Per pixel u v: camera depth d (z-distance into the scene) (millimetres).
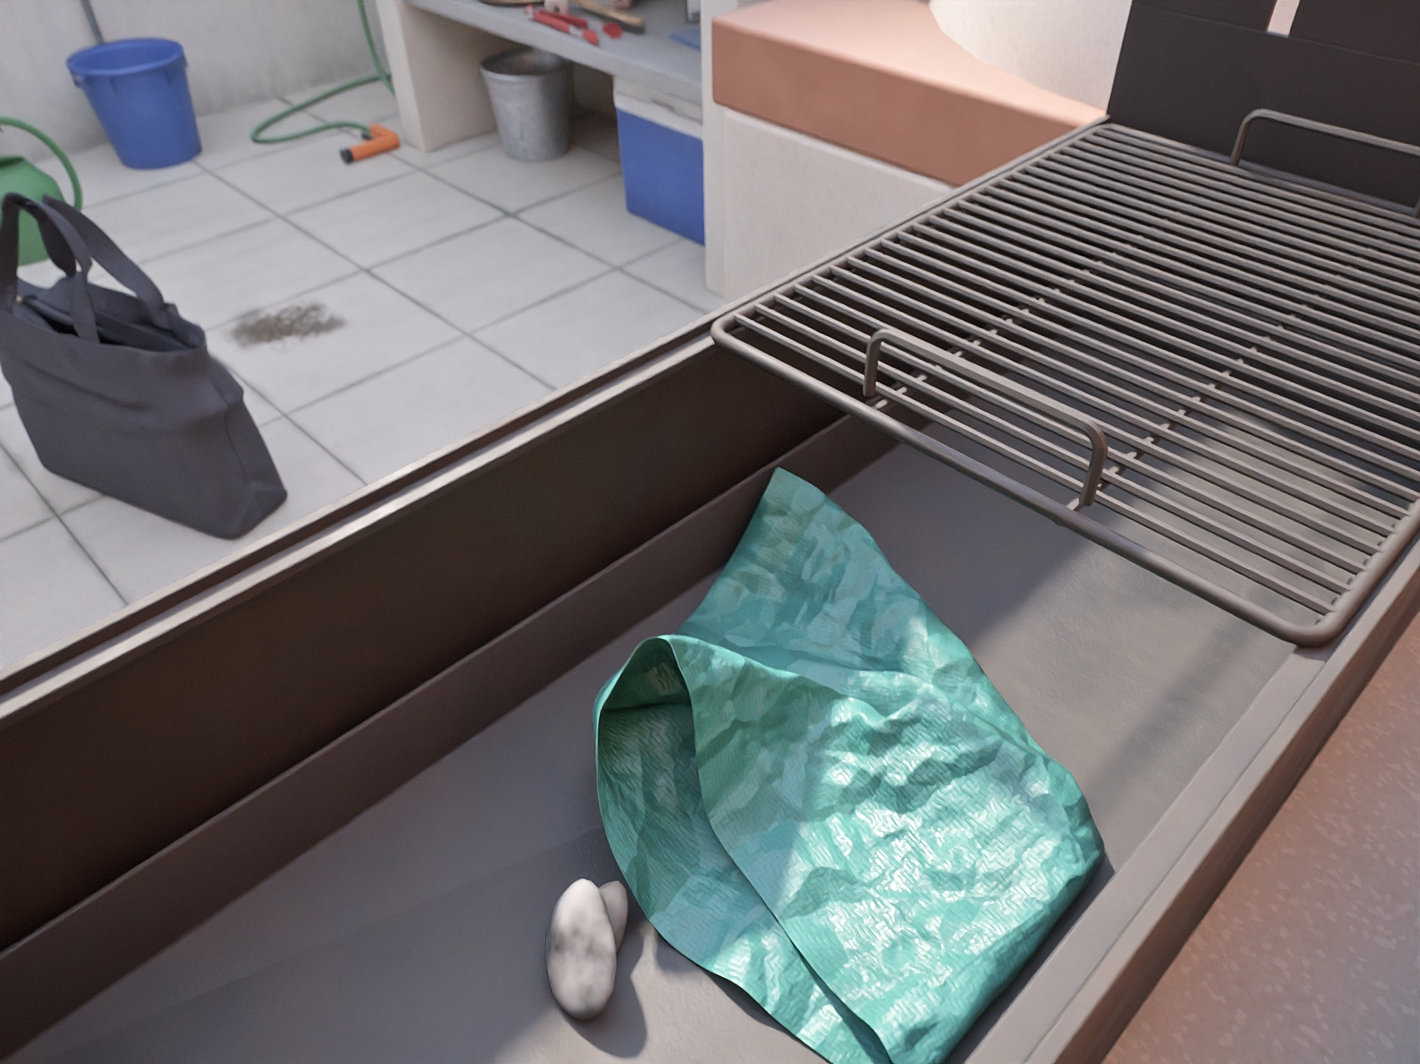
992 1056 285
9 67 2682
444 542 509
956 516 700
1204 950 523
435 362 2040
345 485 1751
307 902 493
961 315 778
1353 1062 482
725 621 619
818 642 606
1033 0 1010
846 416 692
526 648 562
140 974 468
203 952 475
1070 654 606
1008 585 650
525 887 498
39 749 407
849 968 456
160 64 2617
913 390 529
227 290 2269
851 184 1185
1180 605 635
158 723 440
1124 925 313
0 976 419
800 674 573
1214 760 357
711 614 623
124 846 458
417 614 519
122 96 2625
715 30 1222
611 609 601
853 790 521
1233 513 446
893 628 593
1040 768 508
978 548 676
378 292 2255
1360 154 692
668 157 2335
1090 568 660
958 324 566
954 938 453
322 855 512
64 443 1663
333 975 466
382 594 496
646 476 599
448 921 485
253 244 2436
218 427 1547
